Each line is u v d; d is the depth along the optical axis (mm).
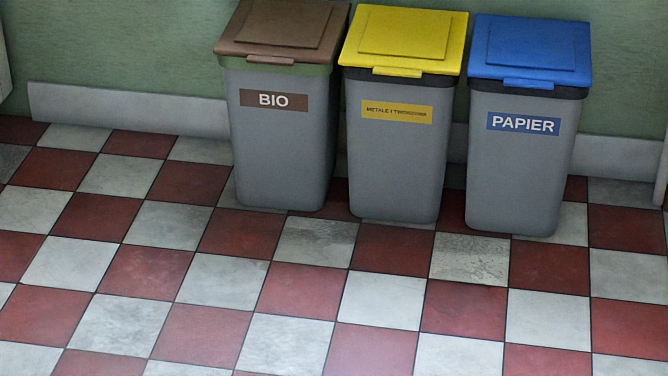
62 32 2735
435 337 2225
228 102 2425
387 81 2306
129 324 2249
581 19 2485
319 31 2390
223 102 2760
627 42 2498
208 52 2697
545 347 2203
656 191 2578
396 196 2492
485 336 2228
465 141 2698
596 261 2426
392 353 2186
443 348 2199
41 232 2496
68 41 2746
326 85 2365
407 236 2494
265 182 2531
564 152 2349
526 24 2425
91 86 2811
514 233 2500
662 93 2555
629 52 2511
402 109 2348
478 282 2365
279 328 2243
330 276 2378
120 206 2579
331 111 2480
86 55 2761
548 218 2459
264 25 2412
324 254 2439
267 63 2301
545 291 2343
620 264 2418
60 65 2791
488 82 2268
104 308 2289
